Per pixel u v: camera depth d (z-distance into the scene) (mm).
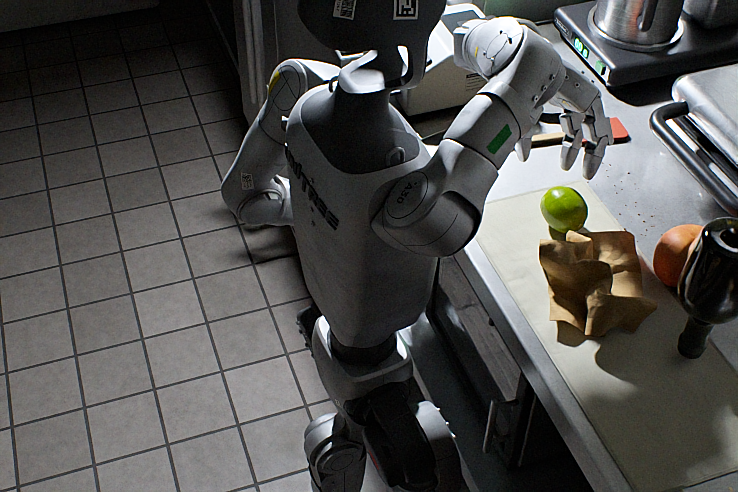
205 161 2725
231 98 2951
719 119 1210
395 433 1219
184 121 2862
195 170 2695
